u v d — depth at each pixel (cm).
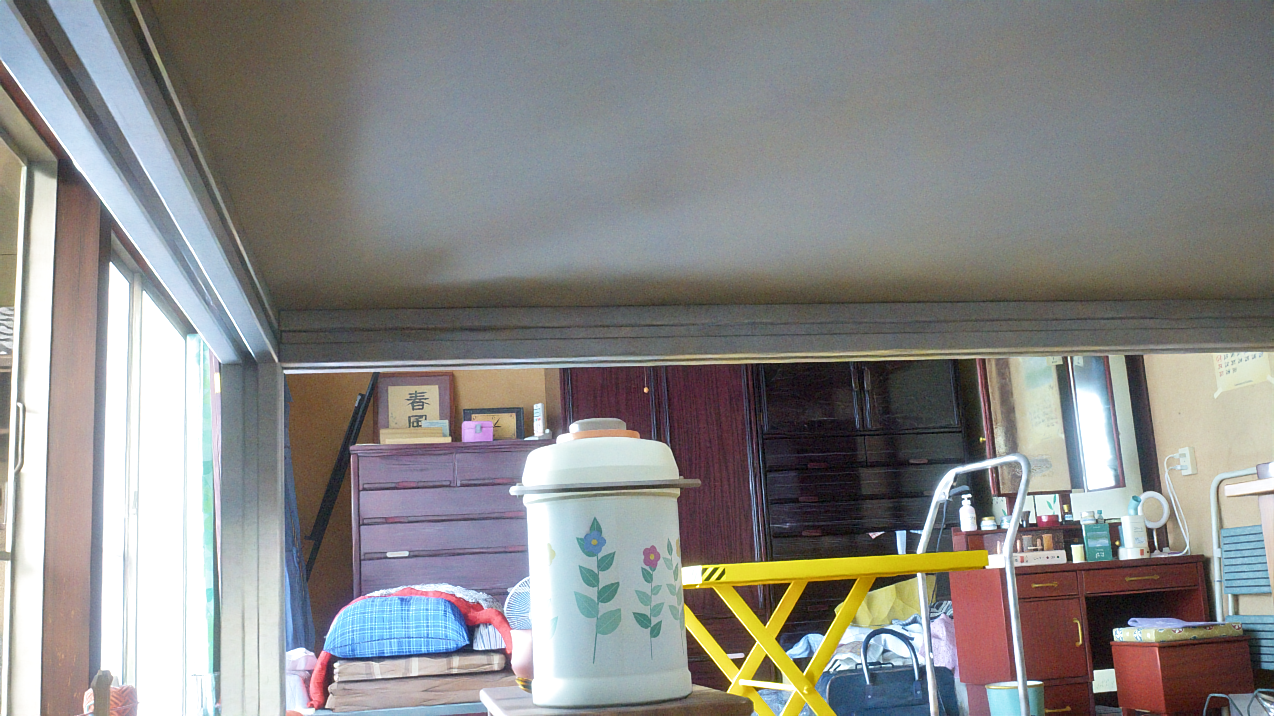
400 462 534.3
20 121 277.9
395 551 526.1
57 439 290.6
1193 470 422.0
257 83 56.9
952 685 387.2
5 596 276.7
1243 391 397.8
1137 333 113.3
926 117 66.2
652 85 60.0
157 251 66.7
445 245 84.2
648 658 131.7
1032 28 56.0
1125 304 113.7
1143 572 409.2
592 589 132.1
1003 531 433.8
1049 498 523.7
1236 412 401.4
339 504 567.6
